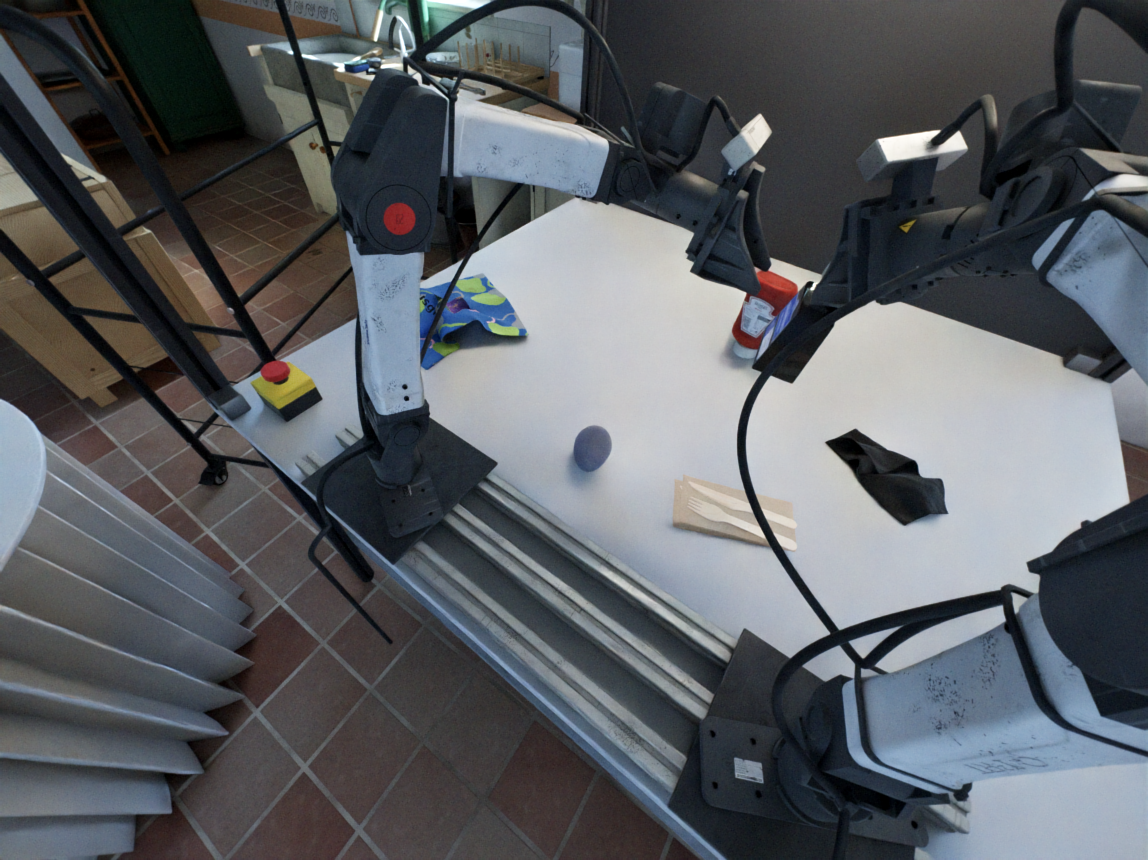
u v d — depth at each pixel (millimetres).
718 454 734
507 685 1193
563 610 531
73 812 790
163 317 636
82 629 817
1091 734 192
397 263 404
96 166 3190
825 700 370
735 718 461
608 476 697
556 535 594
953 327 1000
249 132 3833
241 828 989
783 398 828
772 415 798
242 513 1492
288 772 1056
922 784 305
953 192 892
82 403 1780
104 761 808
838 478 712
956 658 263
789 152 1014
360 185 352
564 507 657
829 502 681
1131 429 1839
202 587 1107
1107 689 176
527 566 566
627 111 423
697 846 832
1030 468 741
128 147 711
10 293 1420
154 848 963
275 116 3487
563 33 1952
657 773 433
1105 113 293
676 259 1150
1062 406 844
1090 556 184
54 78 2926
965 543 645
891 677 312
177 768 969
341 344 878
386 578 1369
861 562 619
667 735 479
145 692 945
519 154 410
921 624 284
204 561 1166
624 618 557
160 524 1100
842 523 658
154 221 2773
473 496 663
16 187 1436
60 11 2797
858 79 876
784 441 759
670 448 738
